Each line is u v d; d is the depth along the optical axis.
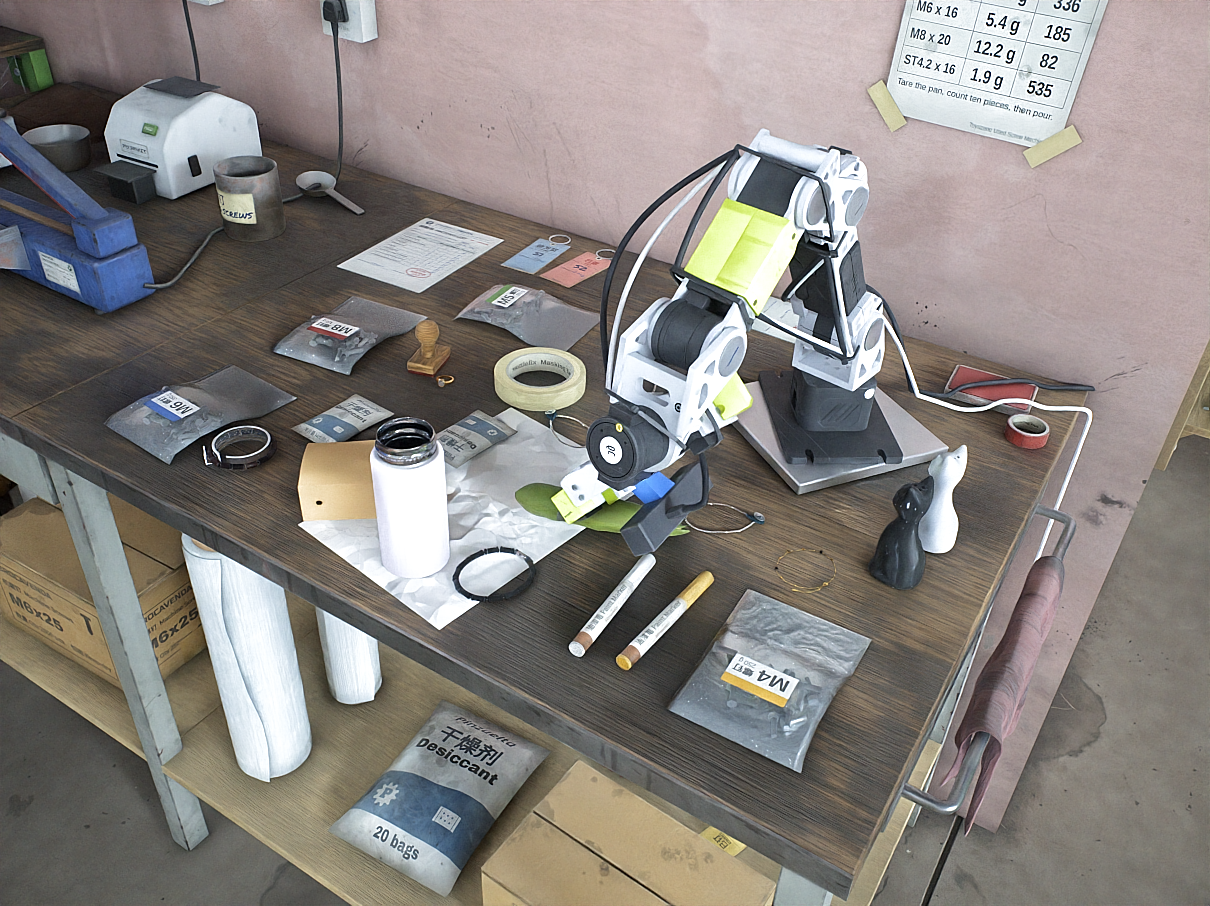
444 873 1.395
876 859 1.465
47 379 1.232
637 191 1.531
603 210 1.581
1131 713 1.984
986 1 1.158
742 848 1.469
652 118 1.459
